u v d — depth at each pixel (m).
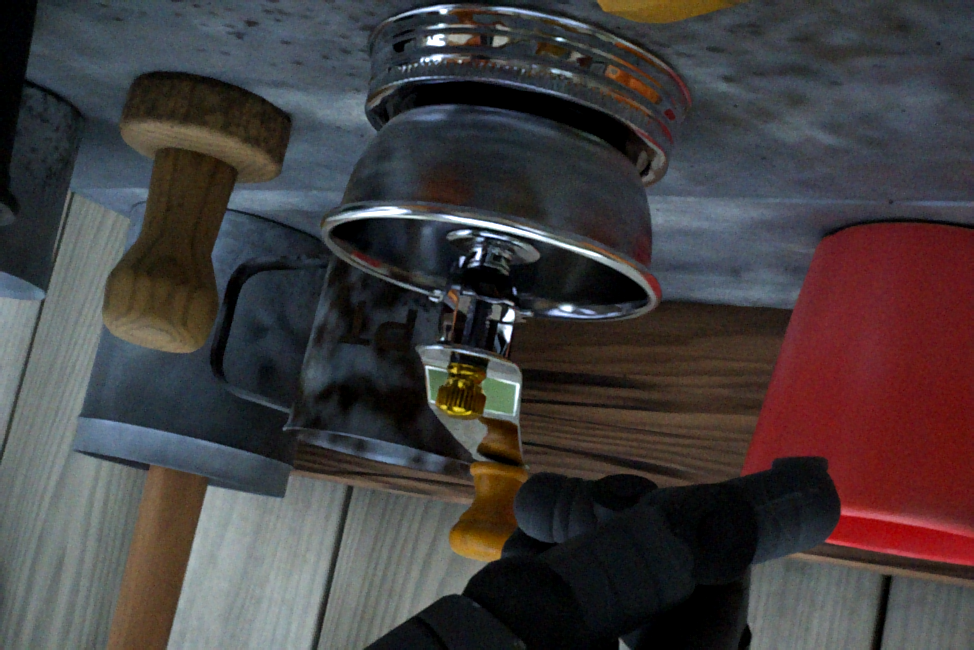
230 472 0.566
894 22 0.290
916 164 0.366
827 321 0.411
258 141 0.426
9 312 0.874
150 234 0.426
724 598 0.193
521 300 0.394
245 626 0.699
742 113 0.358
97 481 0.787
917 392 0.383
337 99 0.415
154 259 0.419
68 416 0.816
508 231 0.310
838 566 0.524
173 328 0.416
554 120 0.328
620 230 0.327
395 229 0.386
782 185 0.406
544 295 0.392
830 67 0.319
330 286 0.528
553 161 0.320
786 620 0.551
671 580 0.179
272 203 0.554
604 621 0.175
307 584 0.685
